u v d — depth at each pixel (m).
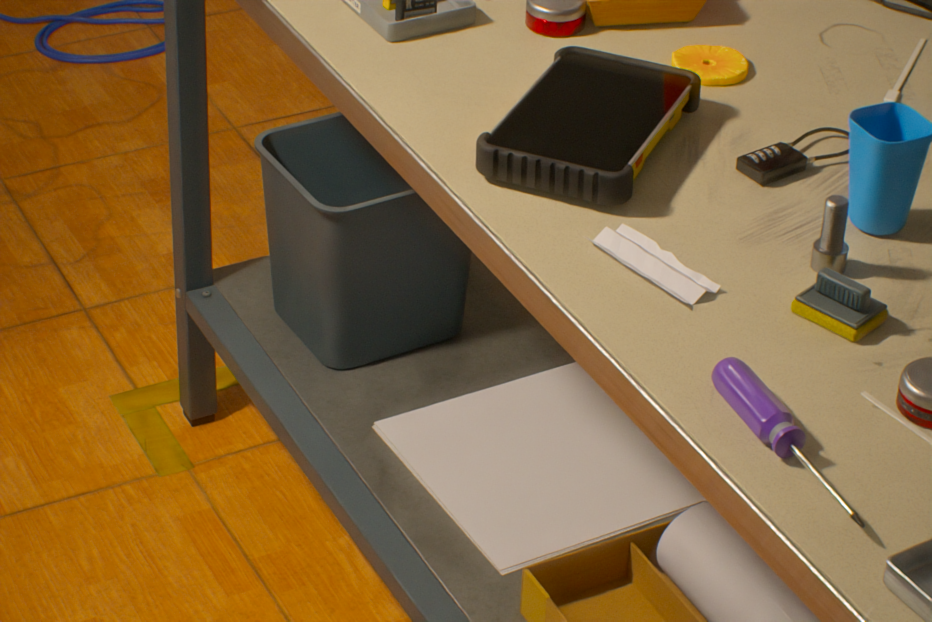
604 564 2.380
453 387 2.689
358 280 2.632
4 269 3.263
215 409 2.964
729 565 2.292
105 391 3.024
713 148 2.018
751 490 1.608
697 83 2.041
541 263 1.847
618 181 1.894
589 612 2.356
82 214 3.398
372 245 2.613
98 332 3.139
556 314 1.804
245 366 2.708
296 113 3.684
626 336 1.764
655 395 1.700
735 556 2.298
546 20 2.178
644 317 1.787
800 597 1.561
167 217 3.400
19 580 2.695
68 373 3.055
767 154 1.984
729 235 1.895
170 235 3.358
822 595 1.534
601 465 2.568
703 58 2.150
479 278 2.890
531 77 2.116
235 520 2.810
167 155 3.555
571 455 2.581
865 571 1.537
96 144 3.576
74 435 2.940
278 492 2.860
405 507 2.497
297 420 2.623
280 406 2.644
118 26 3.924
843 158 2.014
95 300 3.205
